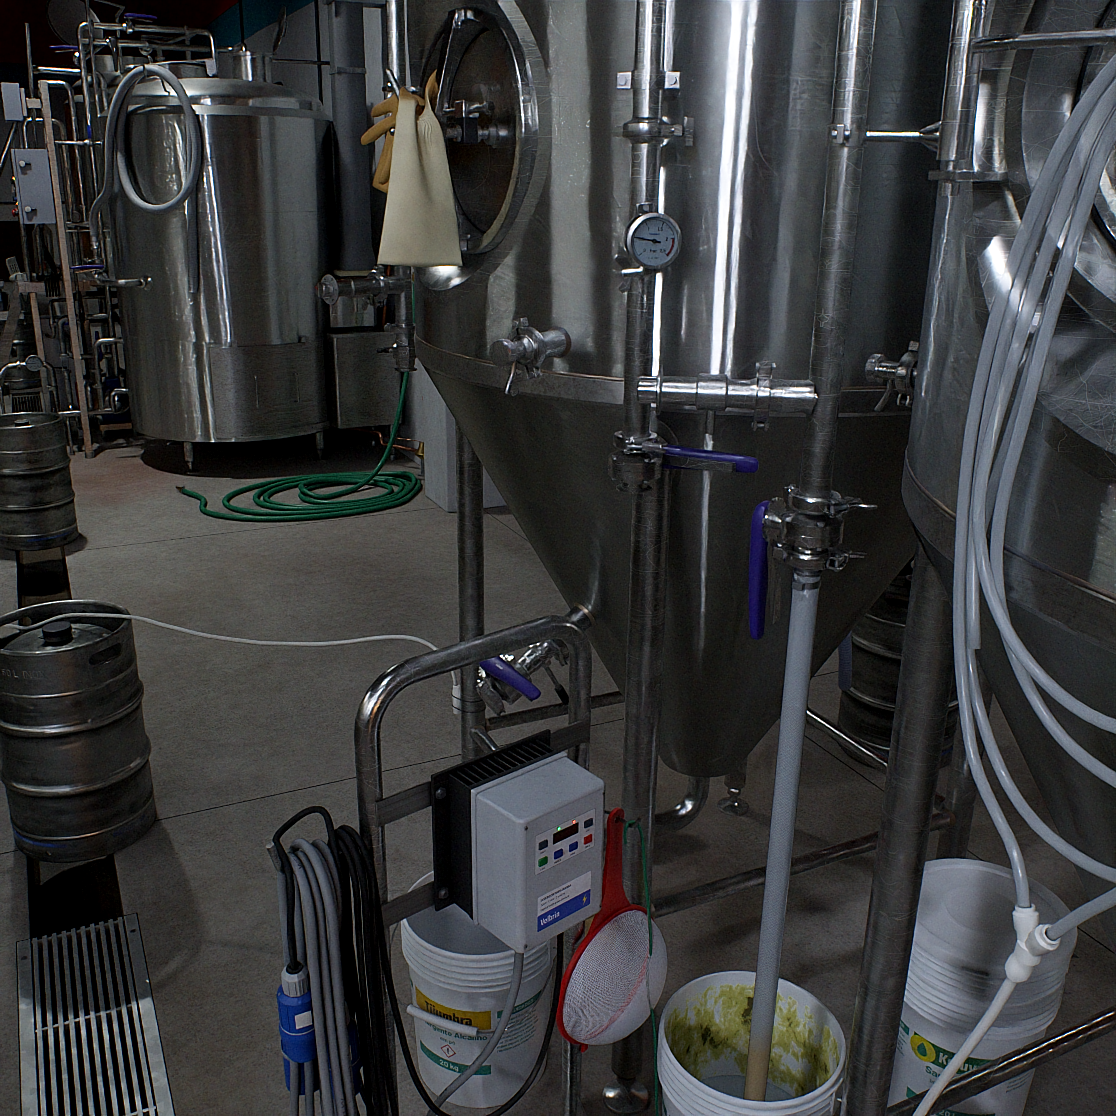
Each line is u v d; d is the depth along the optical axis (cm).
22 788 273.0
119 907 286.3
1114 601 78.9
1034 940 85.0
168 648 409.6
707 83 145.3
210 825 298.5
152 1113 205.7
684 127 137.5
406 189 172.6
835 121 117.5
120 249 616.2
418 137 174.8
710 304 154.5
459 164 197.3
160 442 723.7
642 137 137.0
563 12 149.9
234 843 290.7
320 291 220.2
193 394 622.7
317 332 644.1
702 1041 193.5
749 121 145.9
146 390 634.3
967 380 94.9
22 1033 224.3
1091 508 80.1
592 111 151.8
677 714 221.4
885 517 181.2
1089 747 92.1
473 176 192.8
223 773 324.7
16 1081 212.2
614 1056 206.1
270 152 593.0
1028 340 88.0
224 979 241.1
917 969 191.6
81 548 517.3
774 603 139.1
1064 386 84.3
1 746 274.1
